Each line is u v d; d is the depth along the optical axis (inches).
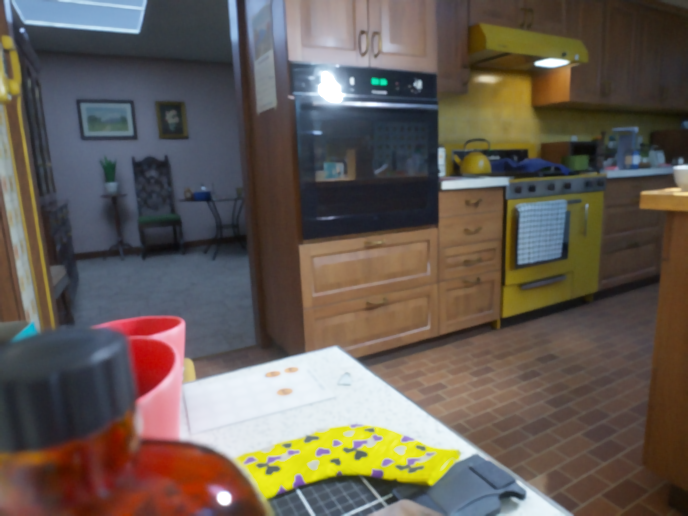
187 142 229.21
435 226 89.84
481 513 11.98
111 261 206.49
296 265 77.23
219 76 232.13
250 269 99.91
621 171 115.00
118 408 3.88
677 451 47.57
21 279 68.54
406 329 89.34
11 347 3.93
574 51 109.99
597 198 112.67
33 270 76.30
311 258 76.85
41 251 70.07
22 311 63.68
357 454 14.62
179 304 135.47
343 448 14.96
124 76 210.97
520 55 105.65
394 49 78.94
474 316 97.97
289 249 79.35
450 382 81.50
